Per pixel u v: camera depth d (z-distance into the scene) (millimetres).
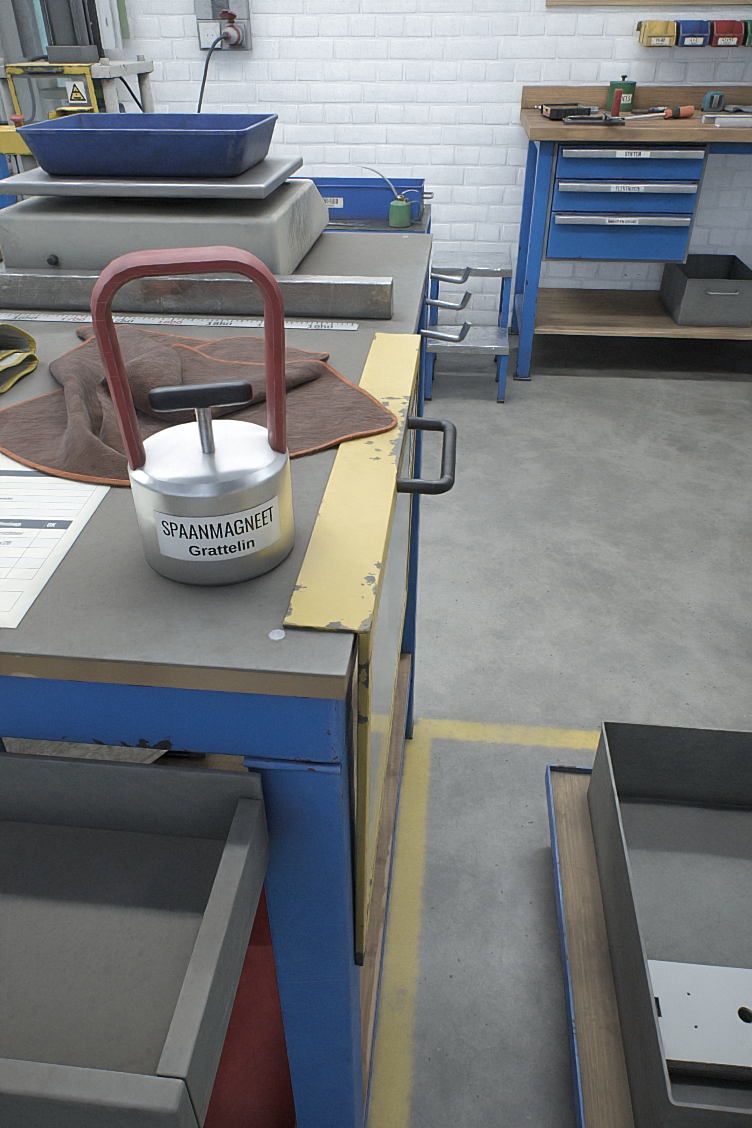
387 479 508
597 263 3540
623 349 3480
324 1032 562
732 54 3059
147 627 389
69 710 400
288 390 632
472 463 2591
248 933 394
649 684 1725
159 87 3332
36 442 554
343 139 3367
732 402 2993
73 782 416
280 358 387
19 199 2817
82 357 673
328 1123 648
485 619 1915
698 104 3137
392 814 1170
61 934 388
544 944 1241
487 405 2981
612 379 3191
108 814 429
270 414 405
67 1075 301
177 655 372
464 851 1381
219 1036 349
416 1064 1099
